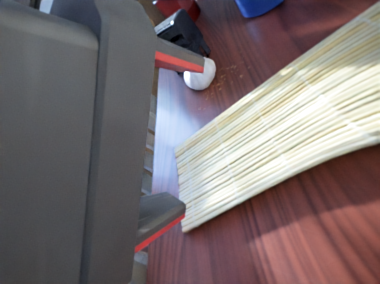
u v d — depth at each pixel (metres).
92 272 0.084
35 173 0.067
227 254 0.217
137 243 0.116
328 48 0.247
